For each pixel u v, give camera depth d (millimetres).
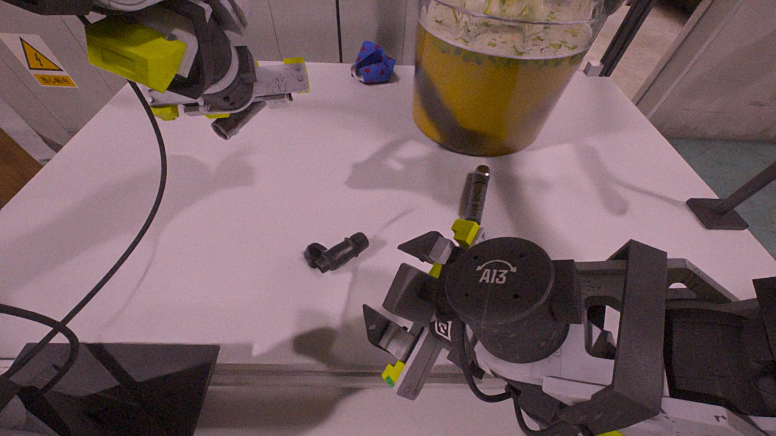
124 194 502
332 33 1055
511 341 157
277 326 378
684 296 172
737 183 1794
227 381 321
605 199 528
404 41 1066
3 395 182
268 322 381
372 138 612
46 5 146
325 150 585
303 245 452
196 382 314
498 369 175
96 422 280
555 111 691
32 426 226
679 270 159
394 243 459
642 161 593
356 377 327
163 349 333
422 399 334
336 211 493
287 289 408
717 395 138
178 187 515
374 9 995
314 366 332
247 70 279
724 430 117
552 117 676
